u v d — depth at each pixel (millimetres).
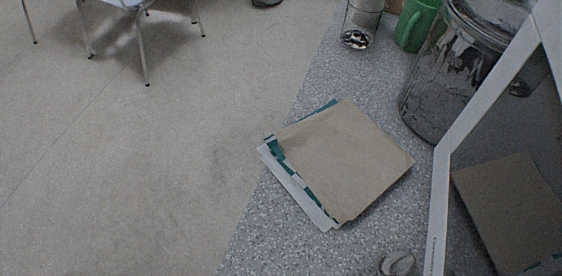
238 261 327
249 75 1798
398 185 394
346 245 344
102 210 1262
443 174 350
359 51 552
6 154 1380
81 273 1104
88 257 1142
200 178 1384
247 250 335
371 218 365
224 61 1857
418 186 395
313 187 372
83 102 1604
